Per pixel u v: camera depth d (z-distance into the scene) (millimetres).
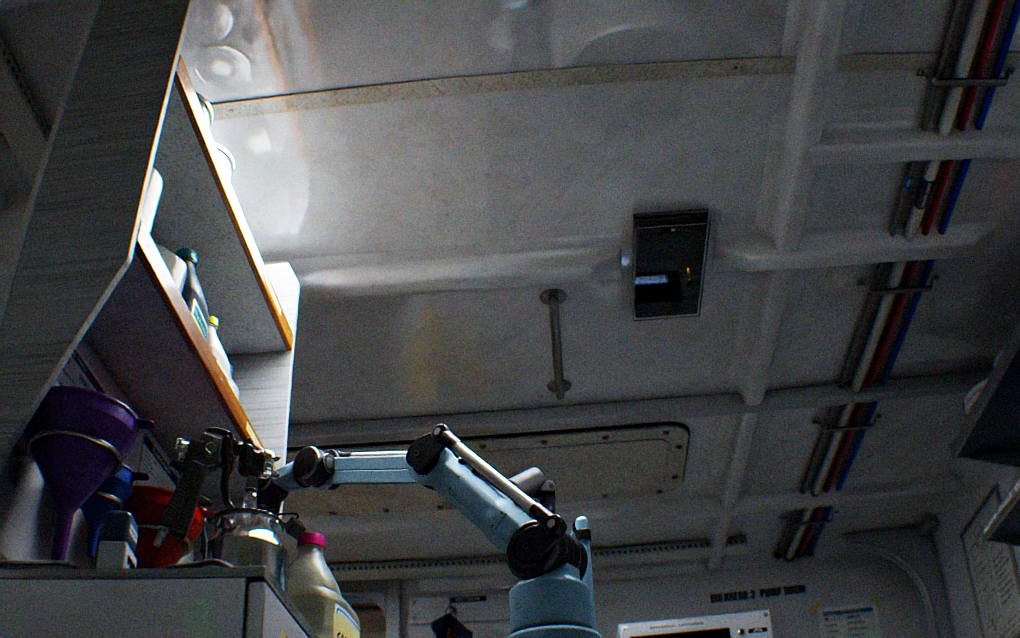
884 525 3591
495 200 2111
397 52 1783
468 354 2563
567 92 1878
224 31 1717
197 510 1435
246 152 1962
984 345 2639
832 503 3278
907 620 3528
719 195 2123
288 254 2220
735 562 3708
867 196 2137
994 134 1939
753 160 2040
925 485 3249
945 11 1726
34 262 1255
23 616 993
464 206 2122
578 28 1756
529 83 1850
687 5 1720
